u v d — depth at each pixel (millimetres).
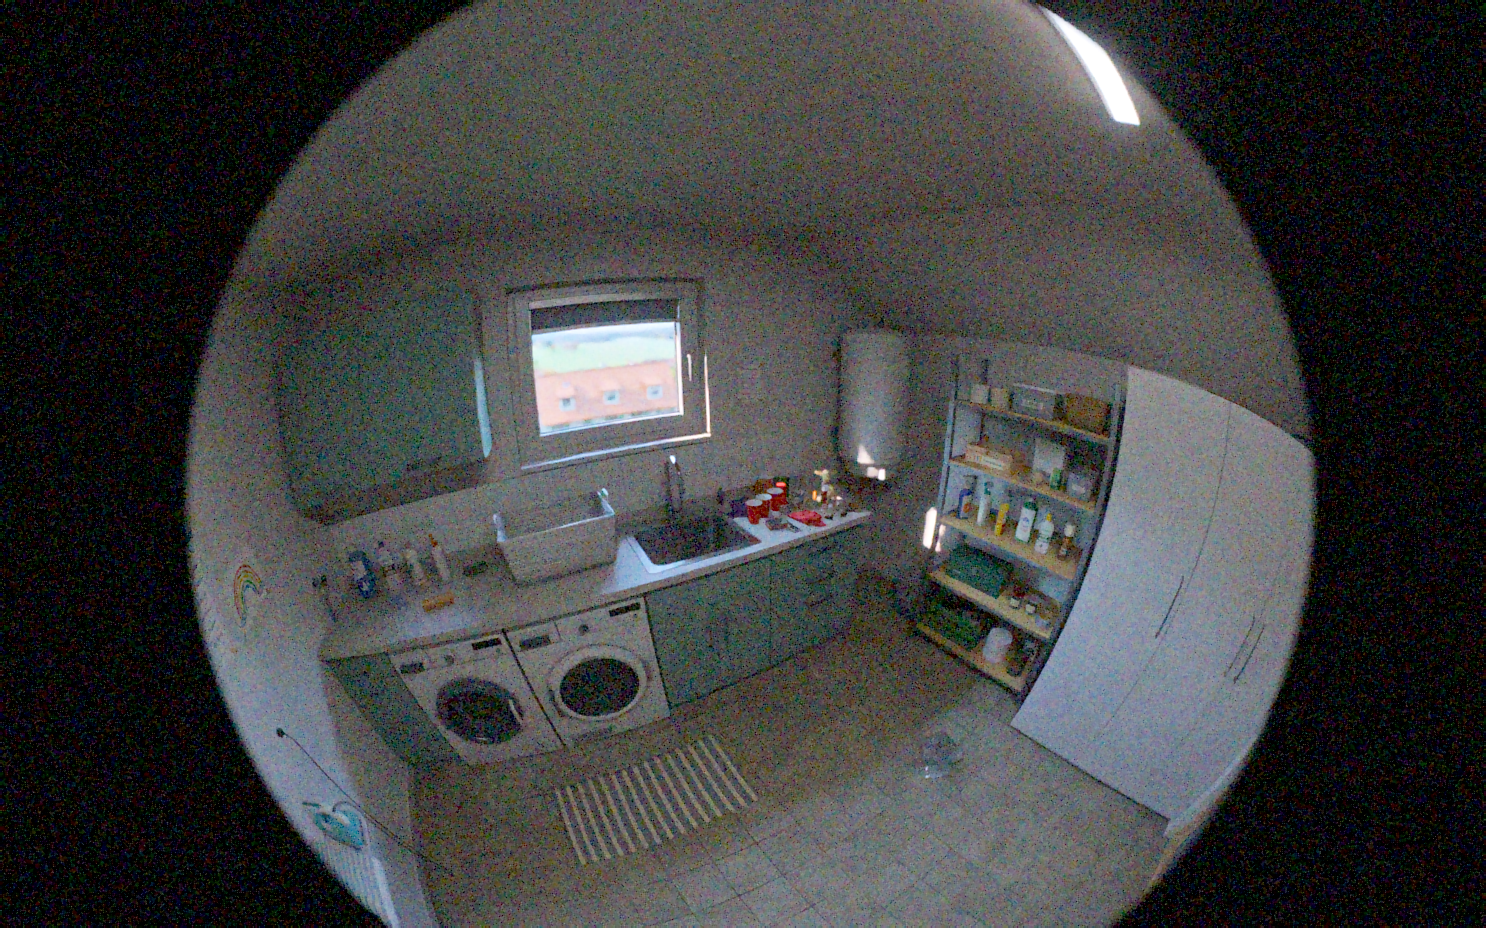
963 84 356
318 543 917
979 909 557
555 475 1713
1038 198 792
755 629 1892
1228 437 452
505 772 1274
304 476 740
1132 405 840
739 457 2225
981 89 347
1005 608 1723
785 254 1970
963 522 1939
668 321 1829
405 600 1164
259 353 355
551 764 1400
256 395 393
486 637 1177
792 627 2037
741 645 1877
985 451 1740
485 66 198
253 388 361
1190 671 568
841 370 2253
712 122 696
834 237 1850
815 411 2421
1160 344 843
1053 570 1410
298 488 723
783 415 2304
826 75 454
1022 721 1378
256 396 394
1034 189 741
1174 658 667
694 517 2020
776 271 1980
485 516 1567
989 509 1849
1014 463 1630
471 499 1508
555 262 1394
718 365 1994
